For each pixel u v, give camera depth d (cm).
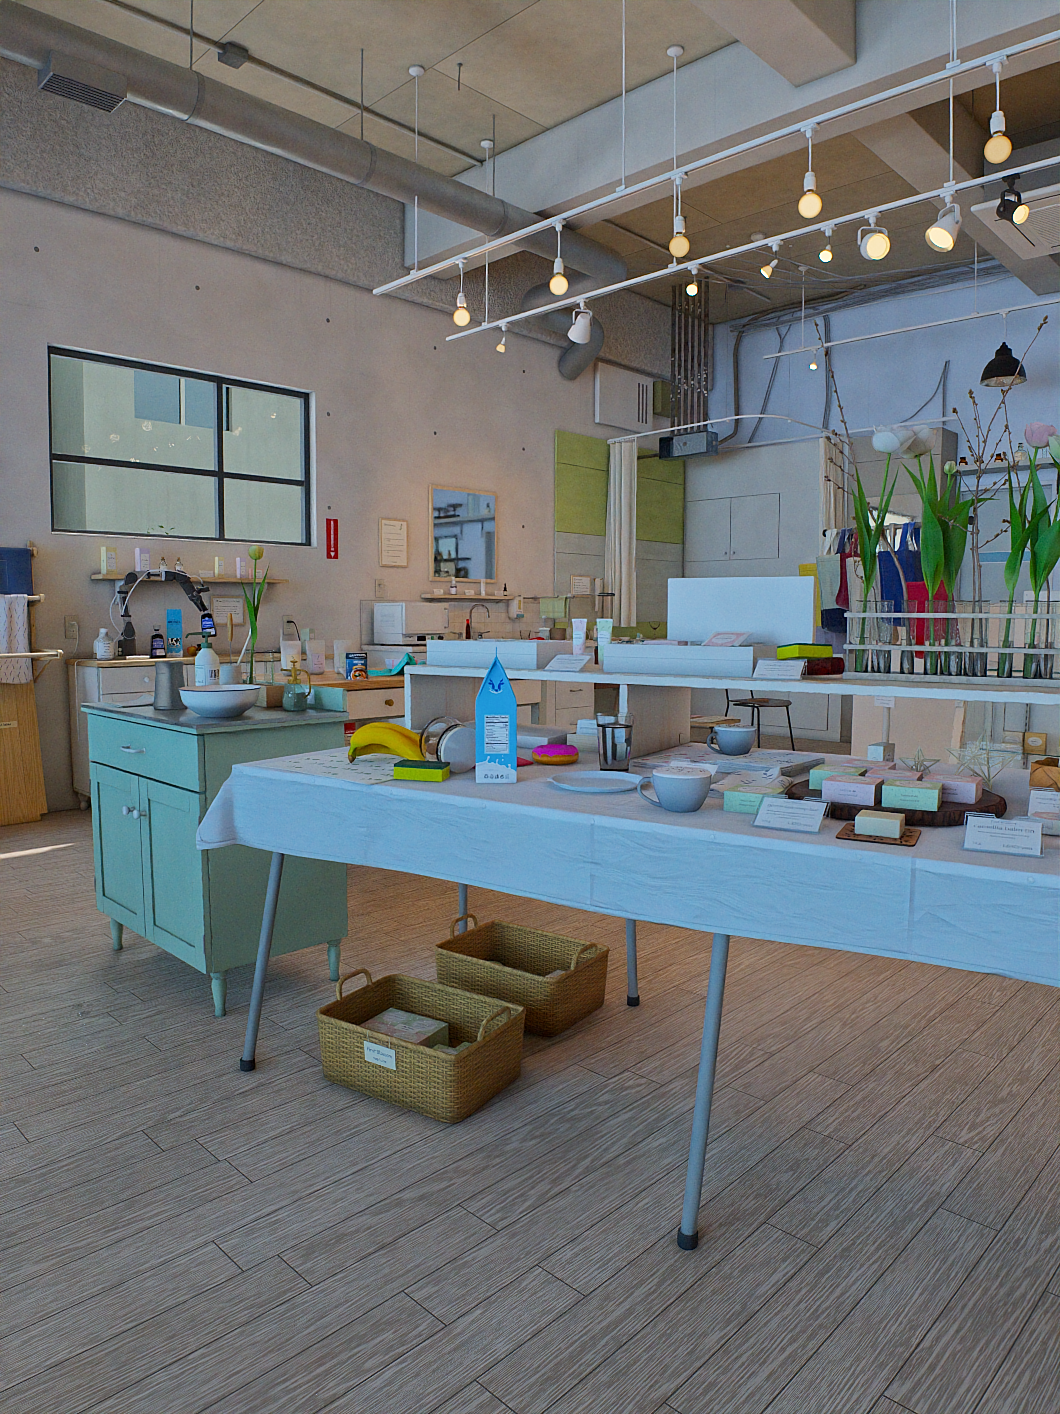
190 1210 160.2
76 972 269.5
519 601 719.5
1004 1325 131.6
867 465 749.7
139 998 251.9
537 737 229.6
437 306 646.2
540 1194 166.5
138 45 433.9
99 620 503.4
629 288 784.7
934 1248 149.7
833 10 376.9
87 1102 196.1
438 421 662.6
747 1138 184.7
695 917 145.0
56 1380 121.1
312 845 191.8
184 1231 154.4
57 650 450.5
